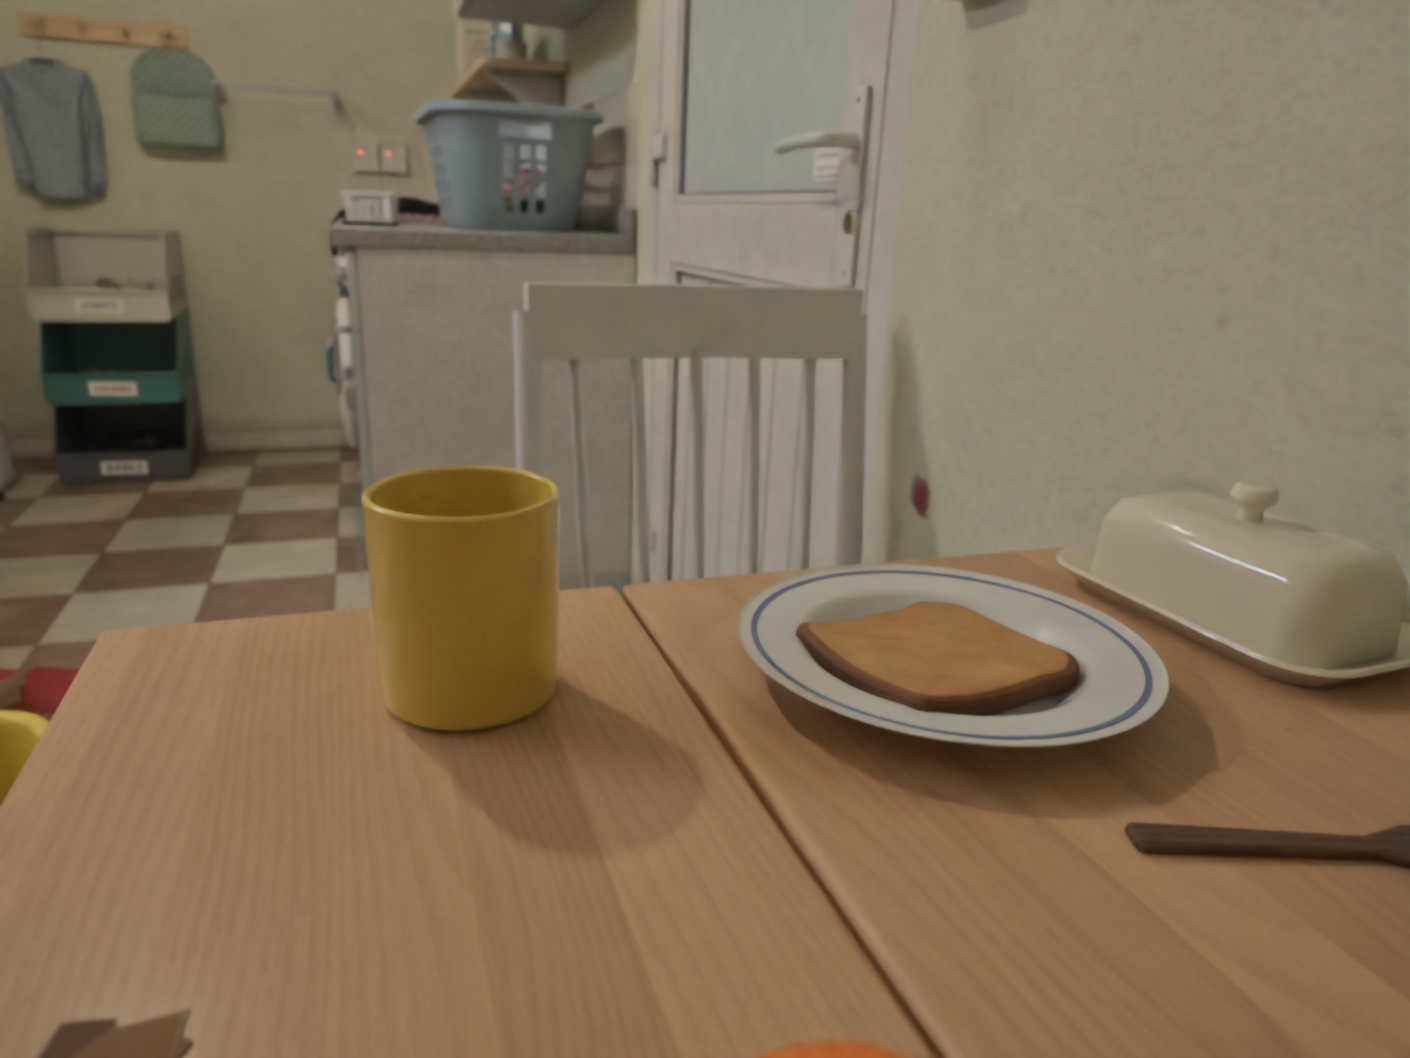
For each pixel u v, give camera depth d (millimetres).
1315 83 597
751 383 1057
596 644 486
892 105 1061
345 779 364
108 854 318
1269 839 342
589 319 981
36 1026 252
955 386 983
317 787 358
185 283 3499
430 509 436
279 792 355
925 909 307
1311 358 612
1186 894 319
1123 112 746
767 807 368
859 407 1081
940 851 336
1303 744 417
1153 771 392
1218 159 667
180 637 475
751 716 422
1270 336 638
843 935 295
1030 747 406
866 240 1134
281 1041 250
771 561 1519
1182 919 308
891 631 474
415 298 1945
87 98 3182
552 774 373
